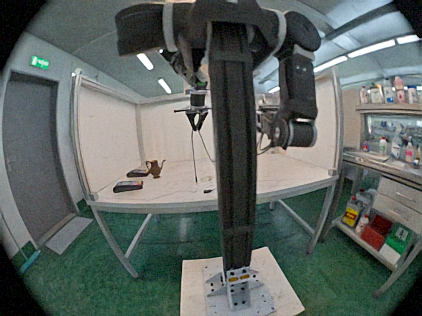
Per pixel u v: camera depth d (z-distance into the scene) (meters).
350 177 1.426
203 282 0.325
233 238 0.217
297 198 1.600
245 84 0.175
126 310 0.311
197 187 0.617
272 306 0.203
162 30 0.129
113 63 1.662
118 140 0.803
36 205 0.505
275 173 0.728
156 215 1.275
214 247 0.976
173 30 0.134
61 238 0.615
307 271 0.580
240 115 0.174
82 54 0.967
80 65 1.096
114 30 0.887
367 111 0.529
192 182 0.684
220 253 0.906
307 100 0.191
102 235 0.935
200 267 0.391
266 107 0.334
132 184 0.581
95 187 0.526
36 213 0.470
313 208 1.301
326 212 0.632
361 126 0.760
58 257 0.385
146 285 0.552
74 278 0.320
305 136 0.215
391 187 0.289
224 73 0.168
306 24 0.136
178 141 1.205
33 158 0.556
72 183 1.203
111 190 0.572
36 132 0.593
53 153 0.933
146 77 2.752
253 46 0.185
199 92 0.415
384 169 0.341
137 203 0.464
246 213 0.218
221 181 0.189
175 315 0.375
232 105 0.170
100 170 0.591
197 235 1.131
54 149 0.938
